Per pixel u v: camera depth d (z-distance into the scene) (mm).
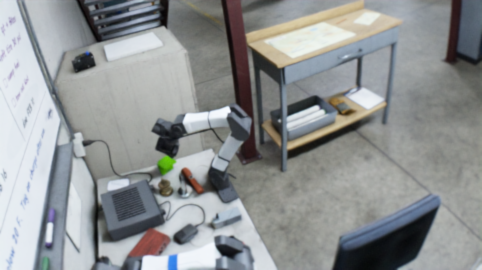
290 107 2321
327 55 1786
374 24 1883
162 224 1133
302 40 1973
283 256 1430
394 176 1617
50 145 1032
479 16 2050
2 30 892
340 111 2188
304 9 5325
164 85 1442
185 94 1470
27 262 573
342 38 1830
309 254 1378
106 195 1271
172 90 1455
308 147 2218
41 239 682
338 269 693
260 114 2335
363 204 1538
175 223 1134
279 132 2205
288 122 2241
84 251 1020
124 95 1432
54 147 1064
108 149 1423
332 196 1702
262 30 2147
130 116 1470
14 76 894
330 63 1808
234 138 1098
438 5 3819
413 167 1599
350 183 1738
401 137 1904
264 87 3267
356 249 657
